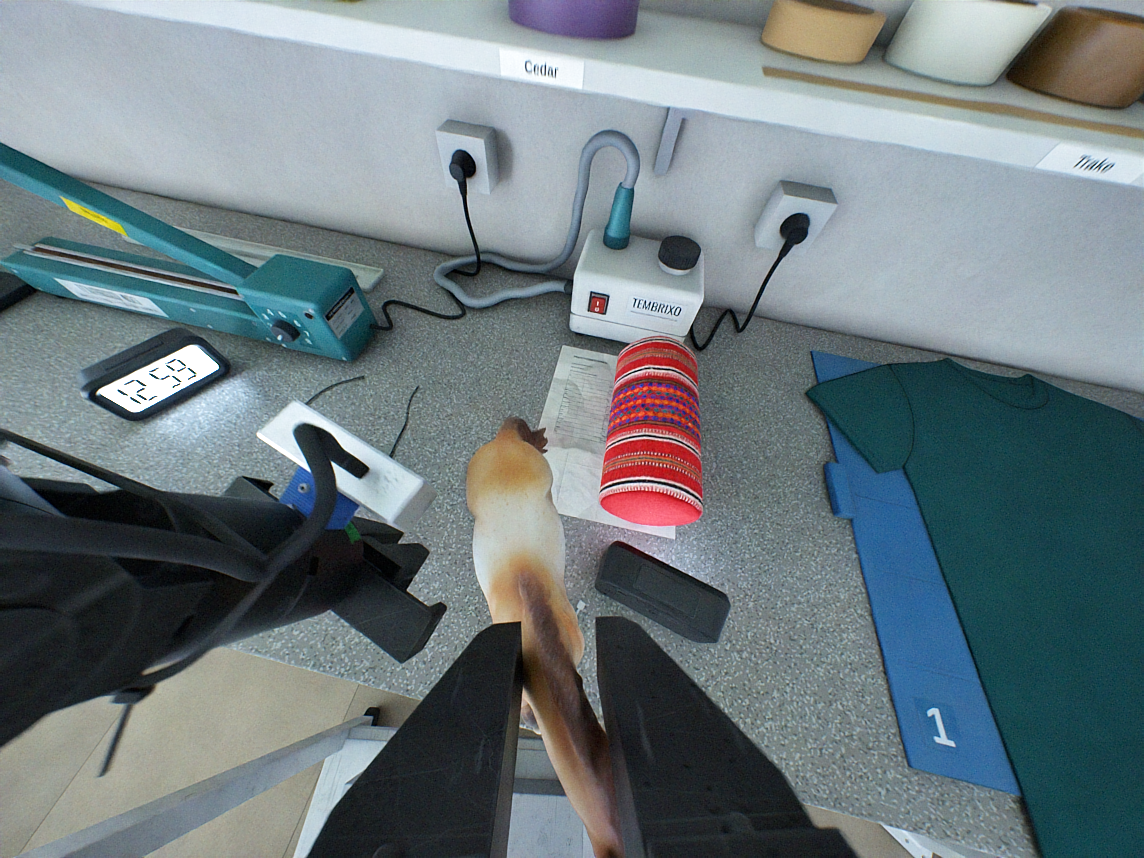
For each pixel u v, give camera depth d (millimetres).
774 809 69
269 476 447
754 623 399
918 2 320
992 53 305
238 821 880
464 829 67
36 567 71
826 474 508
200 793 467
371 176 644
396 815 70
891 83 306
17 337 533
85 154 733
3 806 864
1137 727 365
